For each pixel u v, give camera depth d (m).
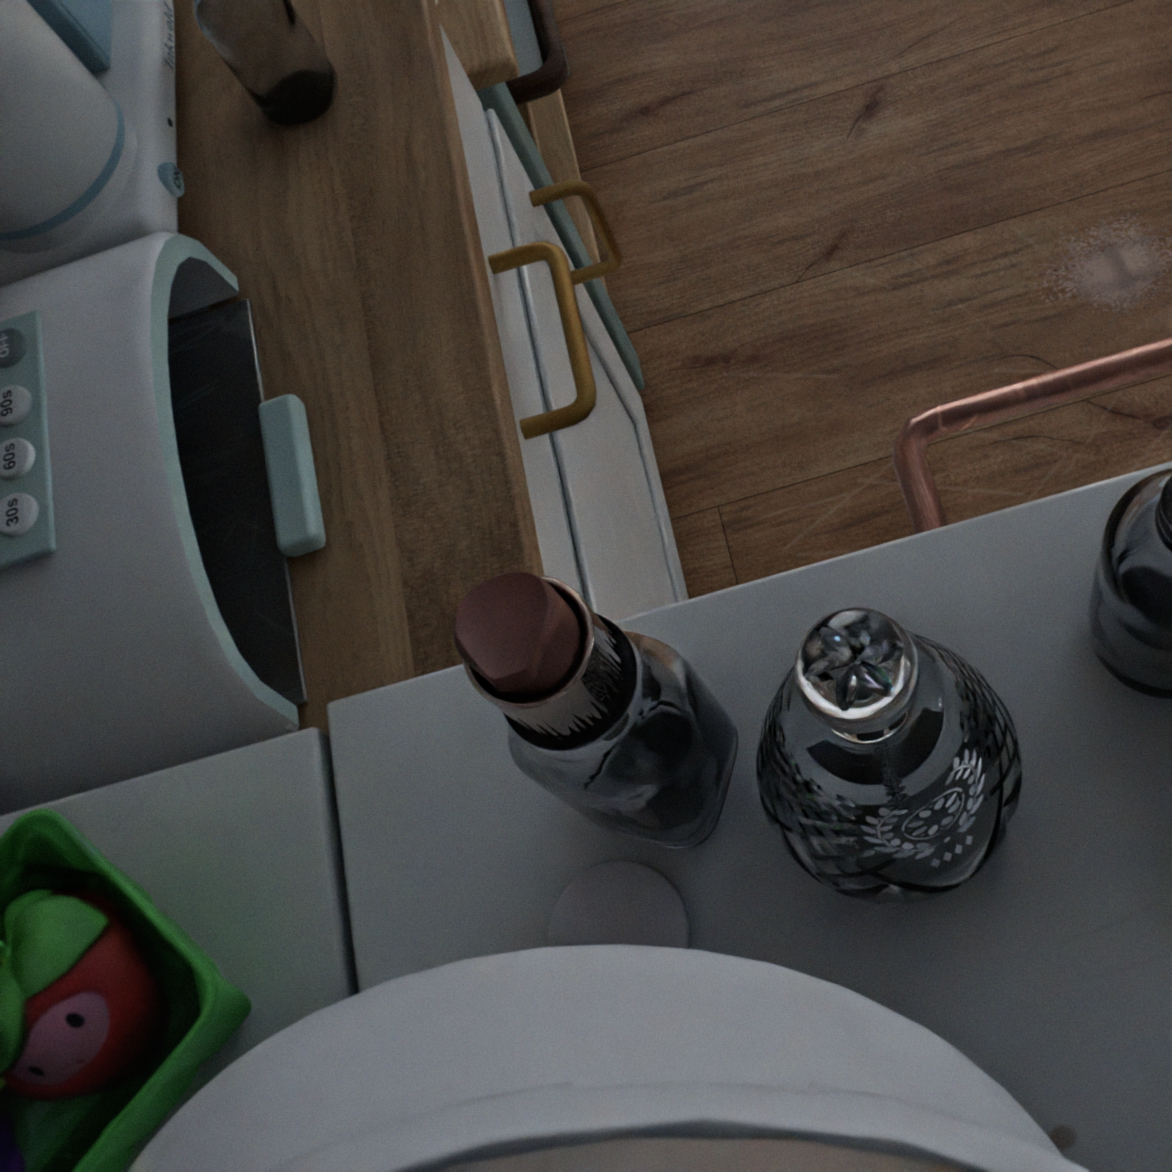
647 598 0.926
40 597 0.487
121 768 0.521
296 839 0.398
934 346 1.268
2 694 0.490
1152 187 1.291
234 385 0.606
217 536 0.578
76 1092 0.344
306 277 0.626
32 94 0.566
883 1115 0.058
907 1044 0.099
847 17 1.431
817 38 1.428
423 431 0.584
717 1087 0.058
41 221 0.606
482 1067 0.086
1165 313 1.240
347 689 0.544
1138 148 1.310
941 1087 0.094
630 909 0.370
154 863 0.403
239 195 0.651
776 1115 0.057
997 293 1.278
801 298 1.313
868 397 1.261
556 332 0.866
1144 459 1.191
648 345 1.323
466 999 0.096
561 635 0.262
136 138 0.637
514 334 0.724
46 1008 0.336
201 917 0.395
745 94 1.417
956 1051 0.106
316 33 0.682
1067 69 1.358
